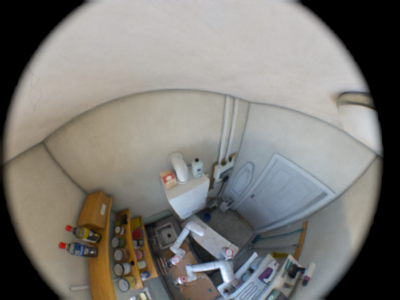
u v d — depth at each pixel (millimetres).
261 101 581
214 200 1836
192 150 765
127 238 432
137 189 652
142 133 459
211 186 1442
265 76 132
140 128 435
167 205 1063
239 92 439
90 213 242
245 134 1093
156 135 518
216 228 1662
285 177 723
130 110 347
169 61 119
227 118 737
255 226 1373
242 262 690
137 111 373
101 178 408
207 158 952
